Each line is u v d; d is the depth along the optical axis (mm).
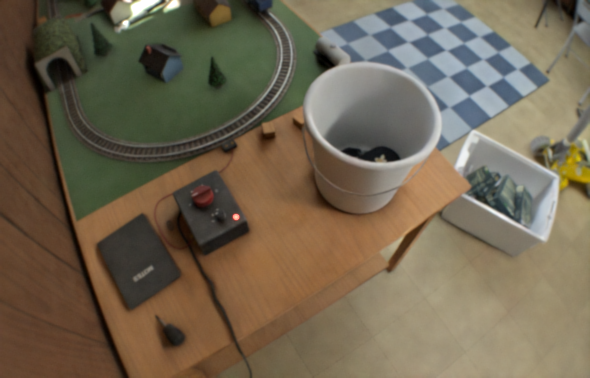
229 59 1239
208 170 1017
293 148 1051
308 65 1220
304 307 1362
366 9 2627
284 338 1513
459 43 2442
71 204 967
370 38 2440
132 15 1403
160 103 1144
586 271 1607
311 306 1364
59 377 499
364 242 911
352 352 1481
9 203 630
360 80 858
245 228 893
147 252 887
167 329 783
